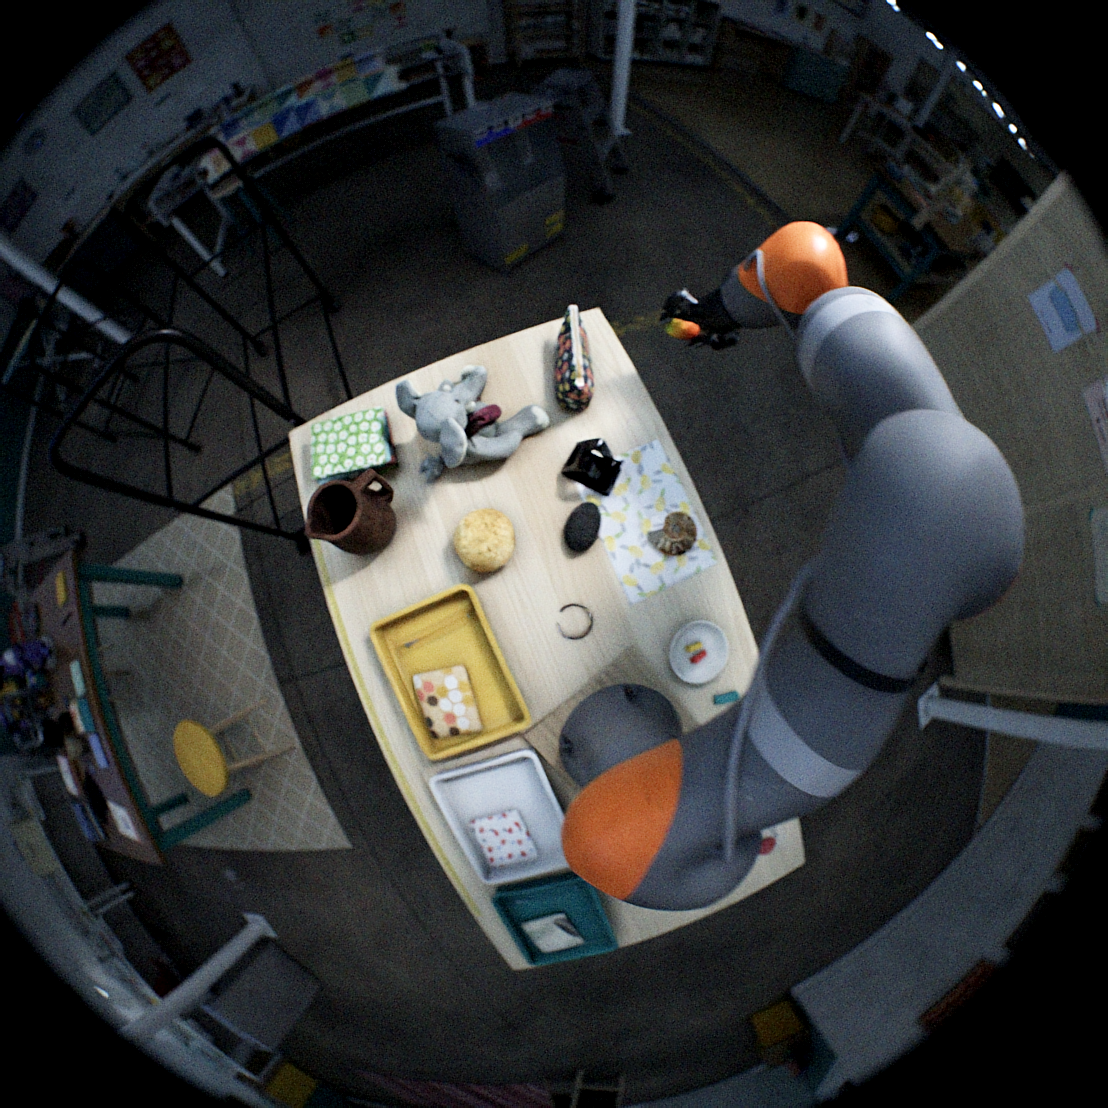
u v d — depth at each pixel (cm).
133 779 84.9
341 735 150.0
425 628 76.5
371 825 142.5
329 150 222.8
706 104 218.2
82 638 86.2
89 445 189.0
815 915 115.3
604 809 32.1
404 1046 103.8
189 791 145.4
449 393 65.0
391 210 196.7
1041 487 59.2
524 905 65.1
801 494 156.1
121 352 40.1
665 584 75.7
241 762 116.5
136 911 119.9
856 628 18.3
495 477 80.9
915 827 117.8
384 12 133.0
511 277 180.5
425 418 64.4
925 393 21.0
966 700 129.0
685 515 76.3
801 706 22.2
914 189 105.3
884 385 23.4
